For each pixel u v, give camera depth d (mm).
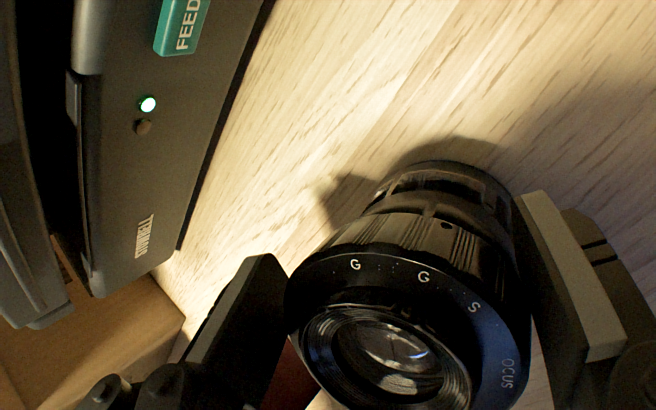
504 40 66
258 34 117
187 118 120
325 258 62
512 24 62
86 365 211
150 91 95
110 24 67
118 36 71
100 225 126
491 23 66
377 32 88
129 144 105
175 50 83
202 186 179
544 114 65
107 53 73
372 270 55
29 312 131
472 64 74
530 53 62
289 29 108
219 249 192
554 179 68
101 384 60
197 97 115
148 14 73
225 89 124
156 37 80
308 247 142
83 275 170
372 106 99
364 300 53
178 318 271
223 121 148
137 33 75
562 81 59
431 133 90
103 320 243
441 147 89
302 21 103
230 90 138
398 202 75
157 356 311
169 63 92
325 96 109
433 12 75
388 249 52
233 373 61
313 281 66
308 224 137
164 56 82
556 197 69
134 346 238
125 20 69
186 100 111
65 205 125
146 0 69
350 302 55
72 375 201
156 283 287
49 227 184
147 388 53
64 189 116
